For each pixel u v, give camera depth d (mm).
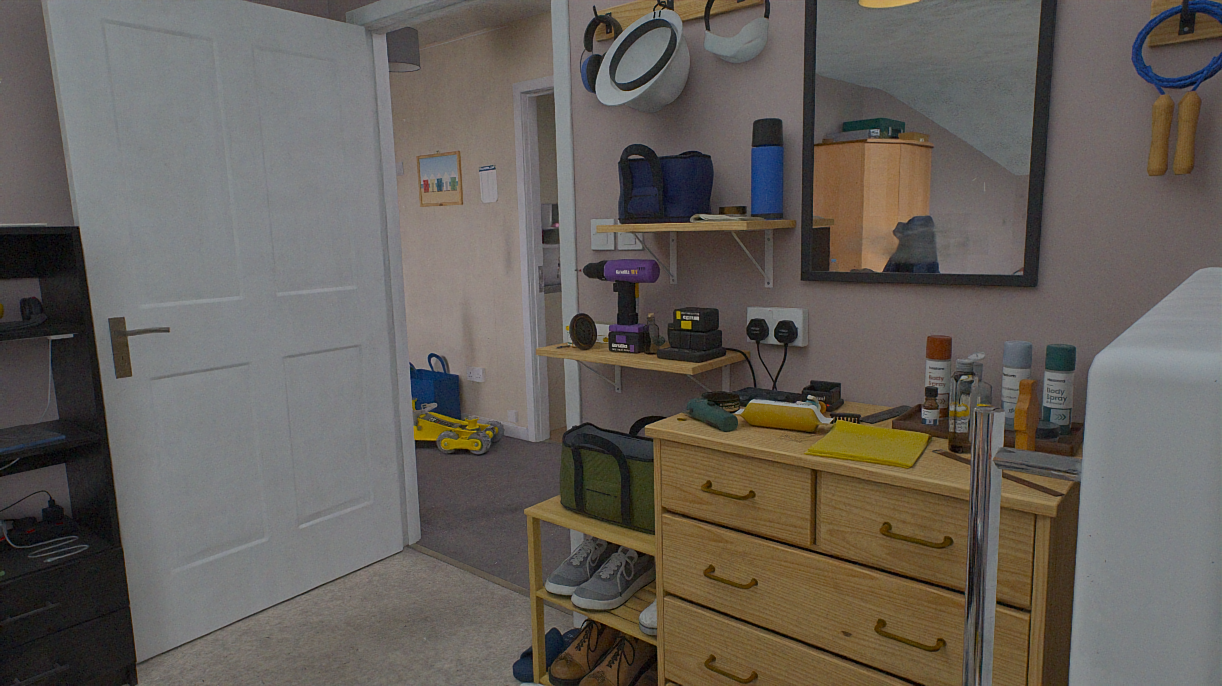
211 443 2432
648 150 1770
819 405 1607
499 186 4451
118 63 2161
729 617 1539
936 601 1246
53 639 2042
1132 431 255
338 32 2666
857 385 1740
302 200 2608
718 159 1893
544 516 2006
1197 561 249
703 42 1877
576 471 1956
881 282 1653
